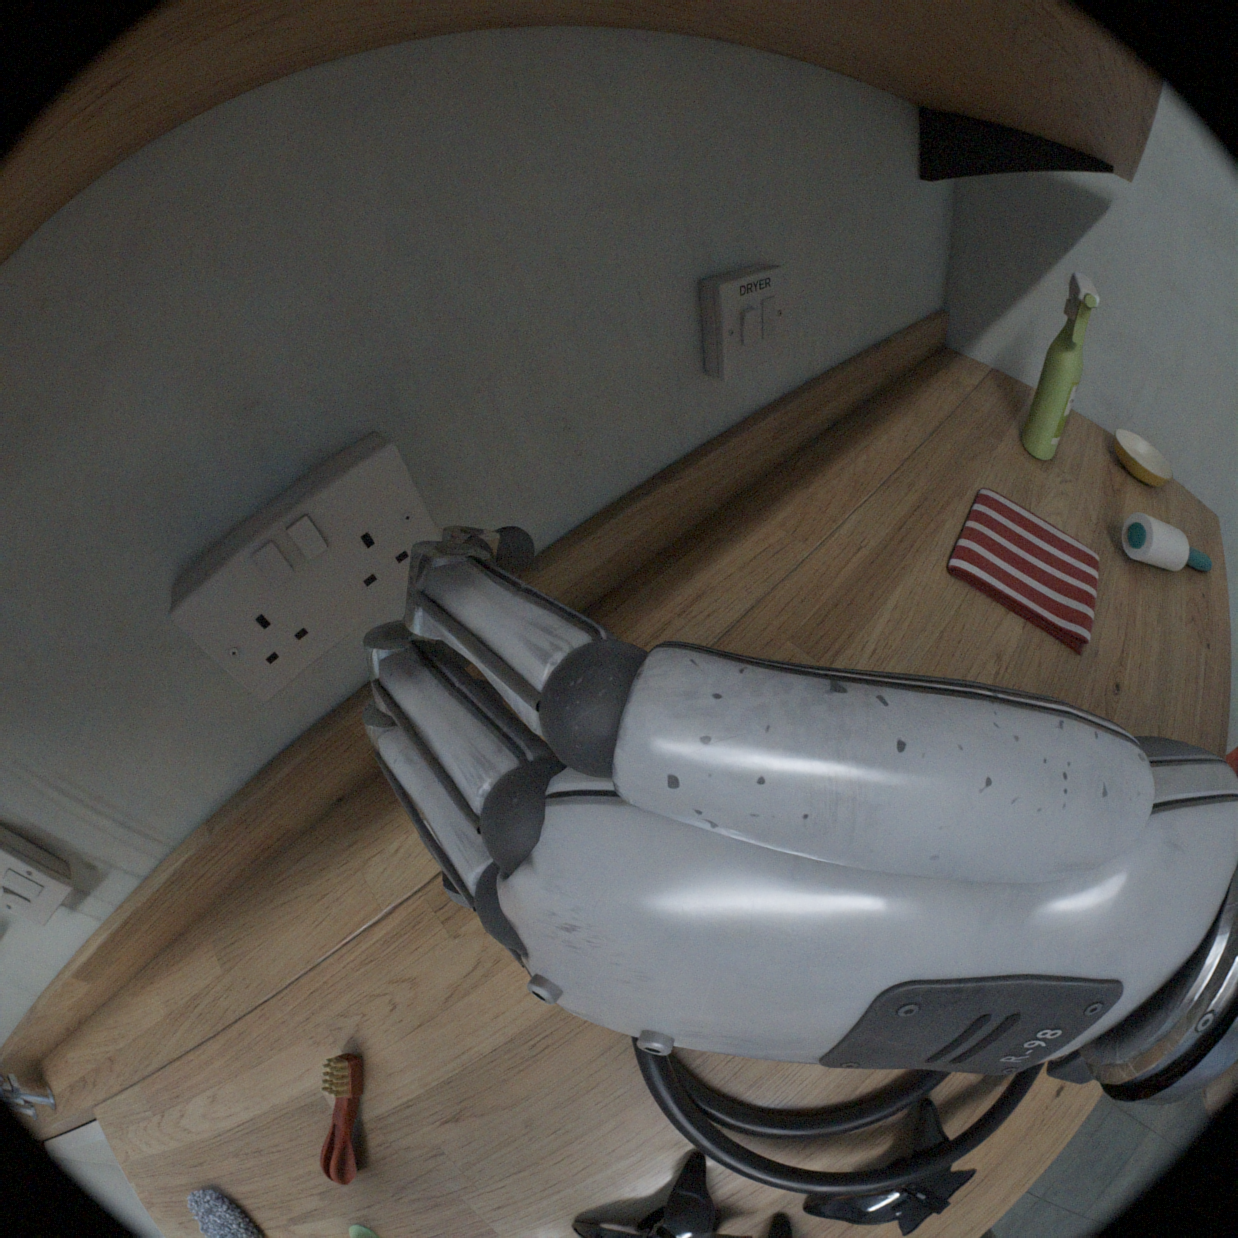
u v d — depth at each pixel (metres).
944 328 0.642
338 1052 0.227
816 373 0.497
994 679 0.325
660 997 0.057
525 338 0.269
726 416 0.438
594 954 0.057
